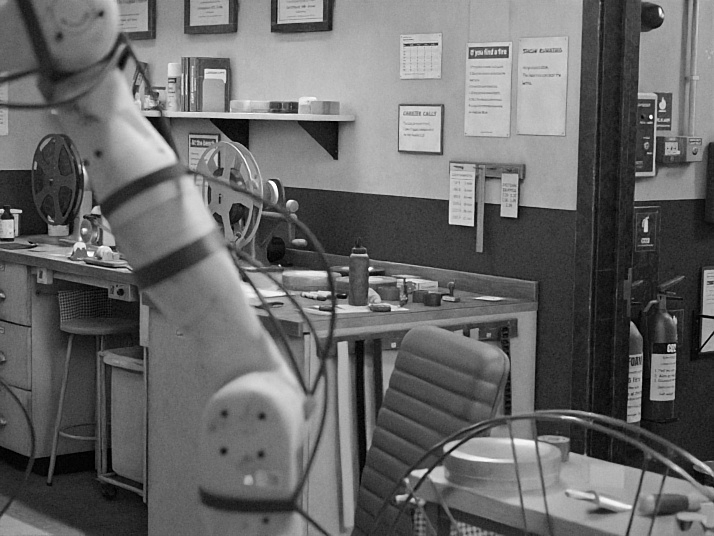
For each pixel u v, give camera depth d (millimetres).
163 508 4985
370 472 3401
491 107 5019
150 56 6617
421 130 5281
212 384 1559
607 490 2540
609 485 2566
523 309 4866
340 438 4418
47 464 6333
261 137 6020
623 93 4687
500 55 4975
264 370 1542
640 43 5264
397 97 5382
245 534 1484
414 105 5303
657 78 5332
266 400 1471
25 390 6278
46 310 6269
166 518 4973
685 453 2136
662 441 2165
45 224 7119
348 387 4461
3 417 6427
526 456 2564
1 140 6949
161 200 1487
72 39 1471
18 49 1459
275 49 5920
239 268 1563
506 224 4998
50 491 6090
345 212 5639
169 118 6513
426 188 5289
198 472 4813
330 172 5695
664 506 2379
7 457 6576
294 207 5498
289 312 4530
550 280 4859
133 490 5768
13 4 1464
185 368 4841
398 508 3236
